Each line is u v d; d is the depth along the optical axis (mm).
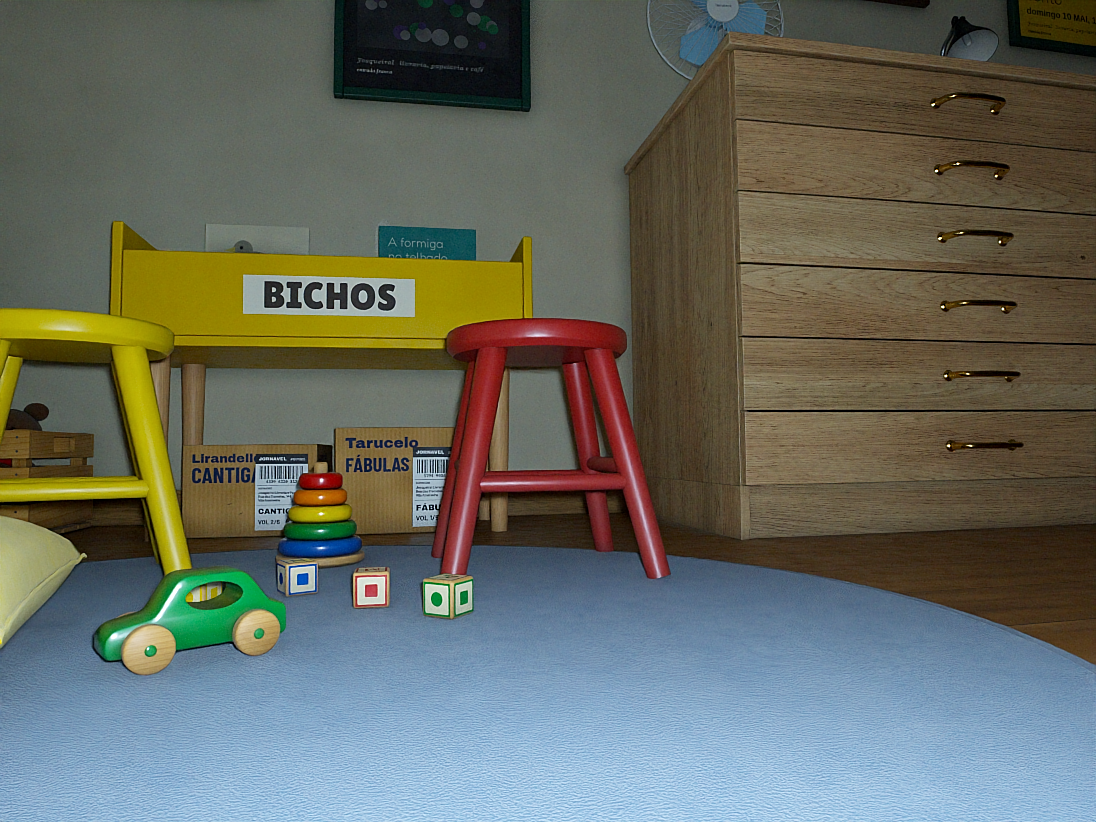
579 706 426
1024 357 1338
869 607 675
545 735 383
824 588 771
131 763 349
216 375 1649
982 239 1334
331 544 950
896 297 1294
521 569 923
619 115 1861
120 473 1600
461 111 1785
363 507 1382
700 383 1408
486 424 847
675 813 298
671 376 1561
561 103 1834
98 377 1602
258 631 535
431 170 1764
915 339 1298
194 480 1344
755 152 1256
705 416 1385
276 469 1366
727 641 565
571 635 591
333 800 312
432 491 1411
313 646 564
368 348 1351
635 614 663
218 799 312
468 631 608
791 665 500
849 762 343
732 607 686
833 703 423
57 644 570
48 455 1353
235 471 1356
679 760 349
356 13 1729
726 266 1292
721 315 1313
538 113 1821
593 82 1852
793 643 556
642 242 1749
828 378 1260
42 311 751
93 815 297
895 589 787
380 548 1138
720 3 1649
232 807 305
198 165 1664
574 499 1776
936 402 1298
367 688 462
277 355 1430
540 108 1823
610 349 900
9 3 1603
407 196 1750
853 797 308
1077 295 1368
